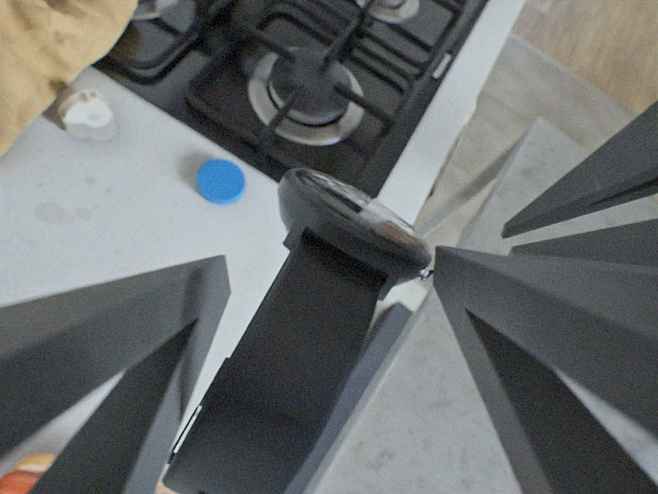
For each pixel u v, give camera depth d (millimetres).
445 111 587
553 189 95
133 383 74
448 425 470
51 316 53
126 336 60
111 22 447
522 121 1945
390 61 562
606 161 90
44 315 53
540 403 67
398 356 485
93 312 54
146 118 469
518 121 1938
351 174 503
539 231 604
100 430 67
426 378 484
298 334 79
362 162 496
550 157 663
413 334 499
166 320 71
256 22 532
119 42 488
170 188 447
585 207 101
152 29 506
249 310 422
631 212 664
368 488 427
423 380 482
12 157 417
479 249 566
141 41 496
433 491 442
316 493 414
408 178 530
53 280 387
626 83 2252
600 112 2110
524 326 60
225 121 467
